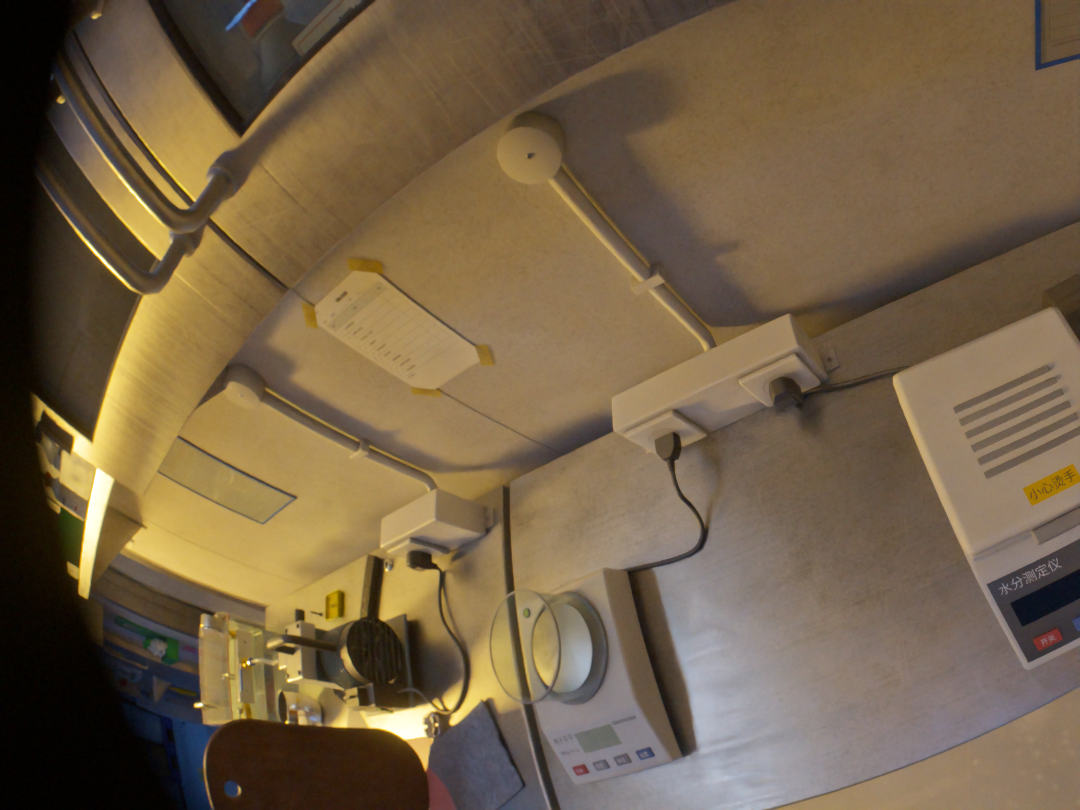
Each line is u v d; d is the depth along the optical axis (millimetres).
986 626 478
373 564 402
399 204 271
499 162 304
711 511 548
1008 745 945
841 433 613
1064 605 440
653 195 453
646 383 541
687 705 404
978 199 722
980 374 477
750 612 479
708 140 446
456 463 507
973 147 641
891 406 633
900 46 481
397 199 267
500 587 451
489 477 570
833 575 509
